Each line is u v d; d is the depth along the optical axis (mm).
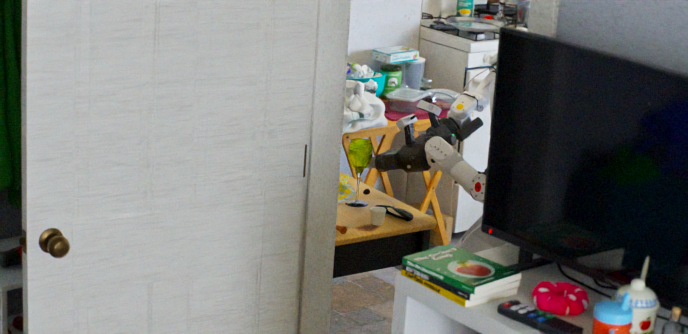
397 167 4110
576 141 2538
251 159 3418
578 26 2733
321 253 3696
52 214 3142
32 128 3053
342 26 3527
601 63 2463
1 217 3786
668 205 2381
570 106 2538
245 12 3288
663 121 2366
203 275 3441
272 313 3591
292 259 3578
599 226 2519
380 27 5982
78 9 3044
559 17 2770
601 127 2484
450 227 6109
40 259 3157
